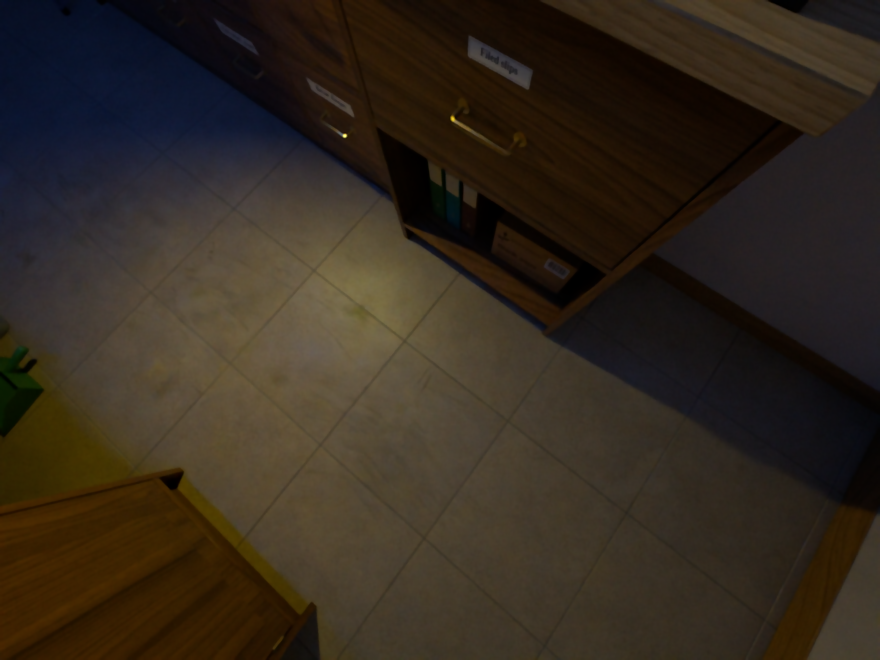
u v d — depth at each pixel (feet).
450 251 3.380
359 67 1.886
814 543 2.969
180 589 2.324
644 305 3.529
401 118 2.012
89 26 4.822
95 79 4.585
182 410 3.486
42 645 1.645
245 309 3.714
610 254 1.794
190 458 3.371
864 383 3.009
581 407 3.320
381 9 1.458
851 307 2.543
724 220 2.631
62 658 1.653
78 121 4.433
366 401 3.425
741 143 1.007
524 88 1.323
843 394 3.242
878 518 2.748
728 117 0.976
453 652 2.899
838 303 2.582
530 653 2.874
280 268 3.811
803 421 3.202
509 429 3.302
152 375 3.587
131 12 4.311
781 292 2.820
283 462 3.323
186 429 3.439
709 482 3.117
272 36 2.627
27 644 1.614
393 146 2.566
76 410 3.534
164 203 4.078
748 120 0.951
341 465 3.293
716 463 3.151
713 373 3.344
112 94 4.511
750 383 3.303
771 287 2.842
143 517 2.600
